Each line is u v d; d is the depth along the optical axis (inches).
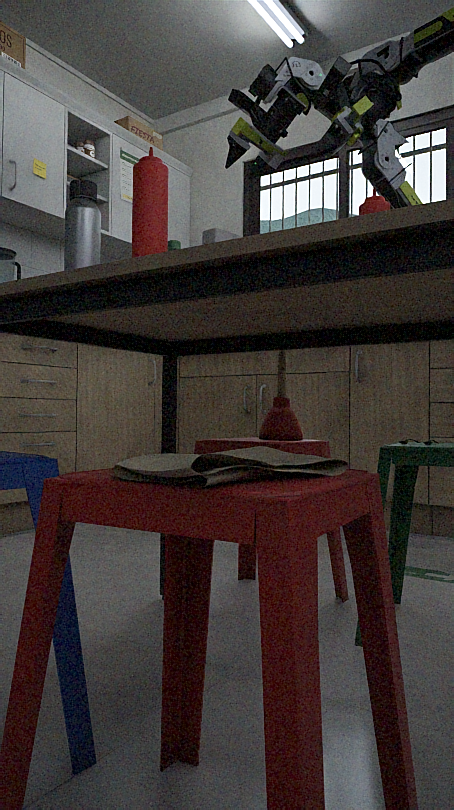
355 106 41.87
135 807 30.22
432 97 119.46
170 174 145.34
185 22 119.03
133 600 64.45
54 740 36.39
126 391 117.43
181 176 149.00
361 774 33.25
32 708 24.04
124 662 48.14
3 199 107.06
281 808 17.18
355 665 48.05
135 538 97.27
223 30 121.39
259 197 144.82
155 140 143.33
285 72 49.18
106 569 77.36
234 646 51.79
